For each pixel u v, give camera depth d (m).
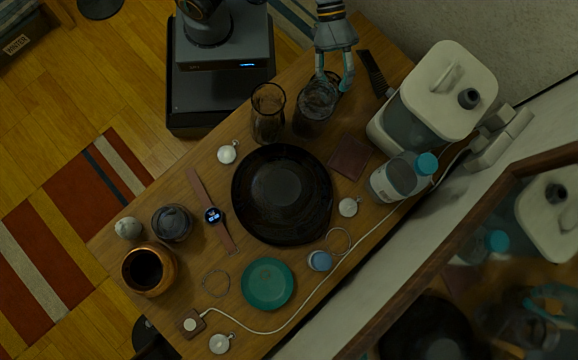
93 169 1.698
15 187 1.656
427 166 0.655
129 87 1.781
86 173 1.692
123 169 1.710
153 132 1.755
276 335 0.840
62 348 1.562
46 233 1.632
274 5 1.912
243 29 1.217
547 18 0.700
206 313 0.835
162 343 1.569
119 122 1.749
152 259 0.836
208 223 0.849
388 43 0.983
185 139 1.763
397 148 0.856
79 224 1.652
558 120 0.628
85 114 1.741
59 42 1.787
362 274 0.861
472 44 0.906
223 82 1.556
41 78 1.750
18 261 1.600
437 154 0.944
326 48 0.765
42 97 1.735
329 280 0.871
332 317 0.765
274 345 0.837
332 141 0.925
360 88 0.954
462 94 0.672
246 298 0.830
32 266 1.602
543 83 0.817
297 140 0.918
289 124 0.923
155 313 0.825
